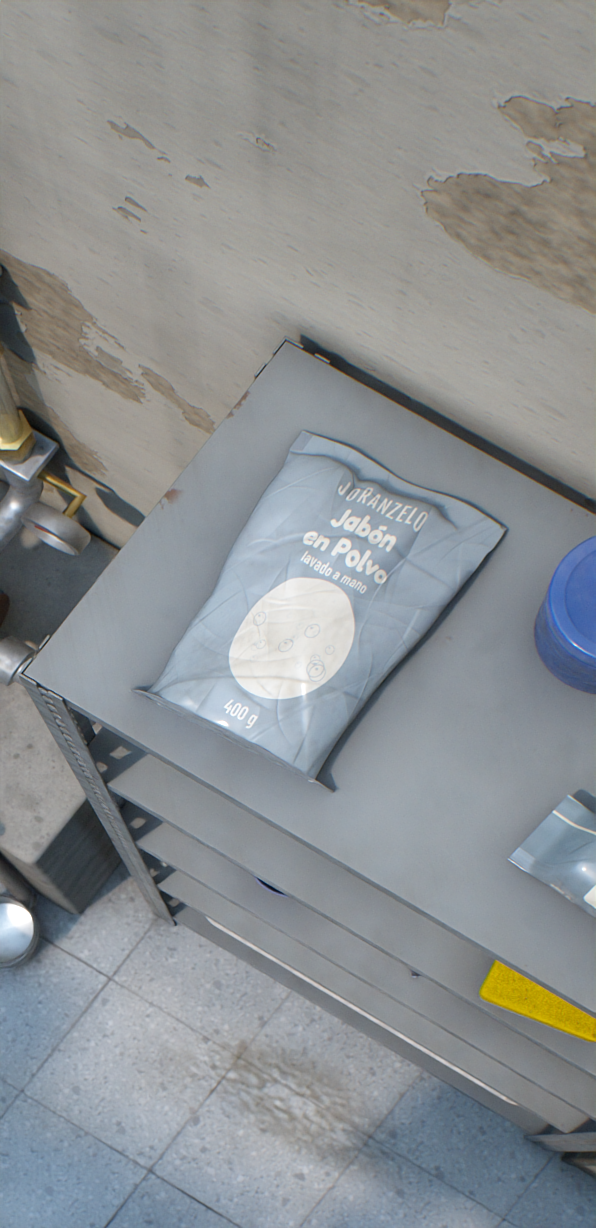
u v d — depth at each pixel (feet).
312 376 5.524
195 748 5.469
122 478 8.095
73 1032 11.097
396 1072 10.936
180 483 5.530
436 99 4.041
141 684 5.495
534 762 5.391
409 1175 10.887
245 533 5.415
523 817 5.382
